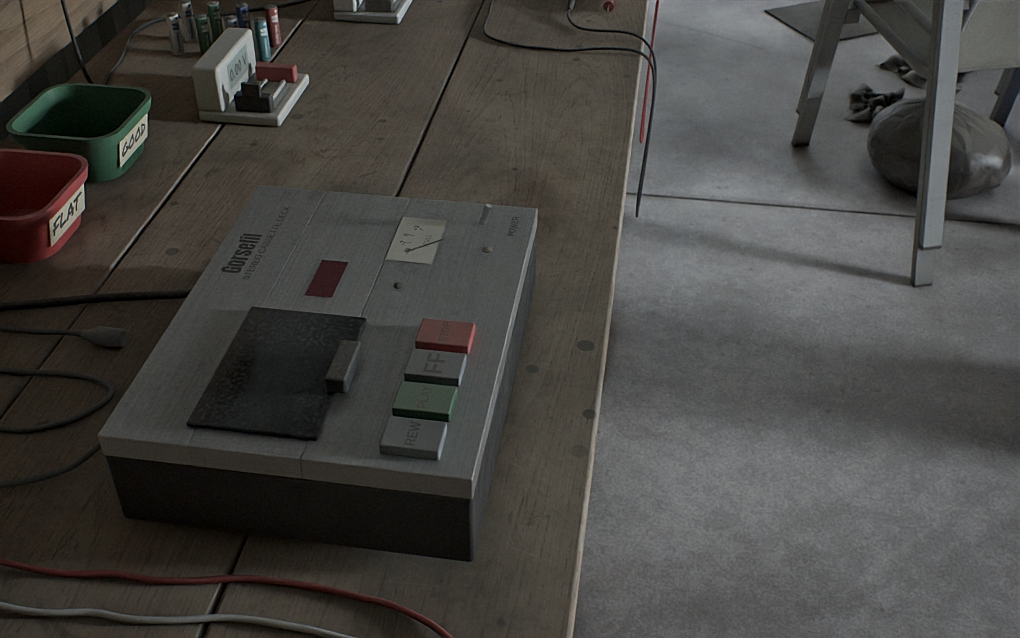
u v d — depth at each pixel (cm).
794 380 213.4
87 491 73.3
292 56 129.2
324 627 64.4
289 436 65.1
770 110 305.6
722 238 253.7
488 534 70.1
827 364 217.2
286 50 130.6
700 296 235.6
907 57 240.8
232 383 71.0
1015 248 249.9
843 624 167.6
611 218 100.2
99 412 79.6
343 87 122.5
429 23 137.0
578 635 166.3
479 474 65.2
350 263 79.6
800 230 256.3
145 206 102.3
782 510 186.3
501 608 65.4
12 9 114.3
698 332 225.6
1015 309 231.4
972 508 186.5
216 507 67.5
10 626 64.6
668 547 180.0
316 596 66.2
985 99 310.4
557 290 91.3
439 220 84.1
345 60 128.3
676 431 202.0
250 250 81.0
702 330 226.1
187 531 70.5
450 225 83.6
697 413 205.9
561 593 66.3
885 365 216.9
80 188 96.4
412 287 77.2
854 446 198.7
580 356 84.4
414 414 66.1
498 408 71.8
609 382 213.2
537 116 116.5
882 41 343.1
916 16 235.5
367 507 65.2
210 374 69.7
